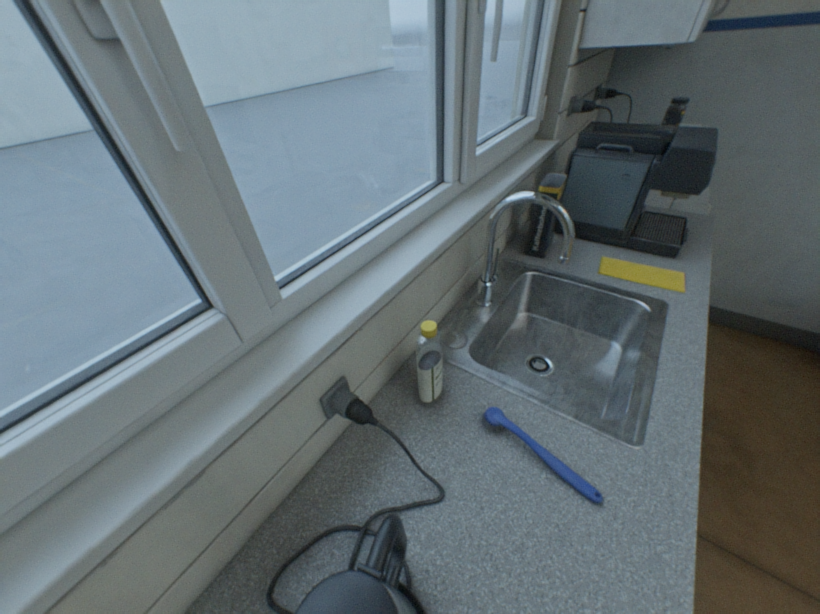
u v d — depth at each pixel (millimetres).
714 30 1458
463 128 862
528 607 491
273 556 560
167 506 427
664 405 720
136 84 316
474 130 886
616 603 488
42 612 334
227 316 478
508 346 1103
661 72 1618
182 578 489
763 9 1360
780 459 1474
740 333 2031
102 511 378
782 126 1500
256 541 579
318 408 622
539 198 735
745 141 1589
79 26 277
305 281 611
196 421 458
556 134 1324
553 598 497
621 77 1709
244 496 537
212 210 408
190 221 393
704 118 1623
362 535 564
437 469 649
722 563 1219
